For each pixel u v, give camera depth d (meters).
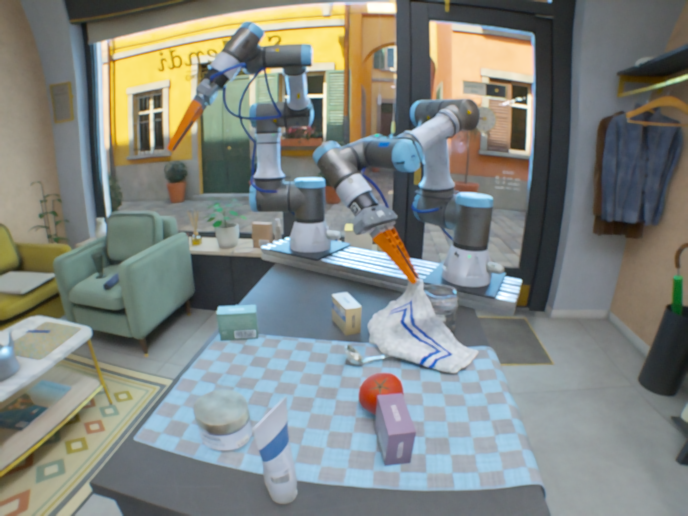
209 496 0.344
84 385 1.386
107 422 1.363
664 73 1.661
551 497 1.037
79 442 1.218
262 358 0.629
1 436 1.061
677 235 1.627
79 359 1.796
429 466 0.399
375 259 1.034
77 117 2.377
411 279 0.702
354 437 0.452
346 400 0.523
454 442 0.436
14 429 1.087
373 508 0.343
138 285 1.776
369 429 0.467
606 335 2.125
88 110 2.468
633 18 1.697
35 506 0.963
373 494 0.362
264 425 0.308
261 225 2.370
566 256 2.260
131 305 1.747
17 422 1.112
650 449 1.186
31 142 2.261
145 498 0.325
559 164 2.181
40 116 2.307
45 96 2.325
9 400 1.226
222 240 2.392
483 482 0.364
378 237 0.708
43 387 1.313
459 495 0.351
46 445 1.180
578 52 1.832
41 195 2.416
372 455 0.421
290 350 0.657
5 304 1.563
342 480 0.381
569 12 1.825
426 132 0.706
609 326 2.241
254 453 0.418
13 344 1.078
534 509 0.316
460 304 0.839
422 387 0.555
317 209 1.055
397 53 2.122
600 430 1.315
